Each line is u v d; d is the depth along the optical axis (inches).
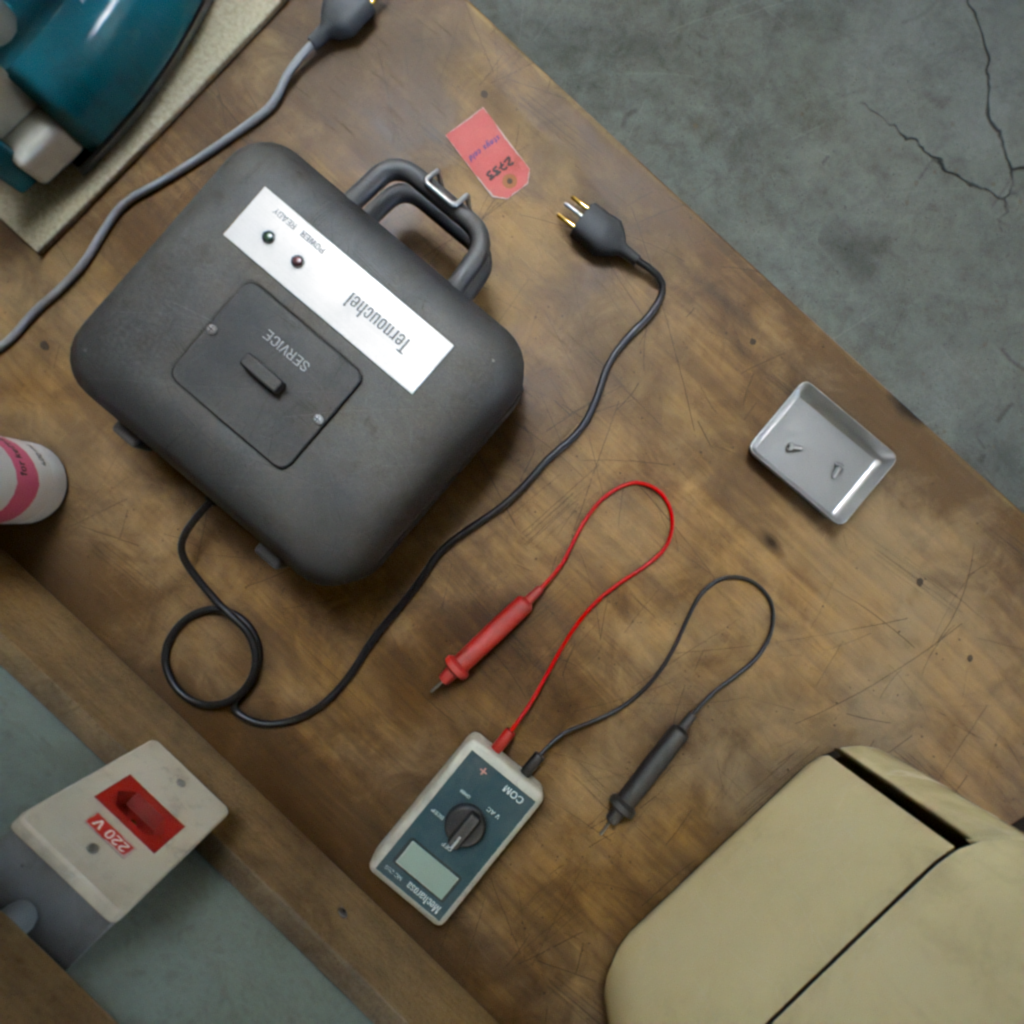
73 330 20.66
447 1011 18.62
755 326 20.66
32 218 20.53
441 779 19.14
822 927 14.36
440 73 20.90
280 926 17.21
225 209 16.86
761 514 20.48
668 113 56.16
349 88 20.89
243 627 19.91
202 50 20.68
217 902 16.52
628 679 20.33
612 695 20.32
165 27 19.63
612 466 20.53
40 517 20.11
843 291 55.70
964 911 12.35
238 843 17.68
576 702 20.31
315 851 19.88
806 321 20.66
